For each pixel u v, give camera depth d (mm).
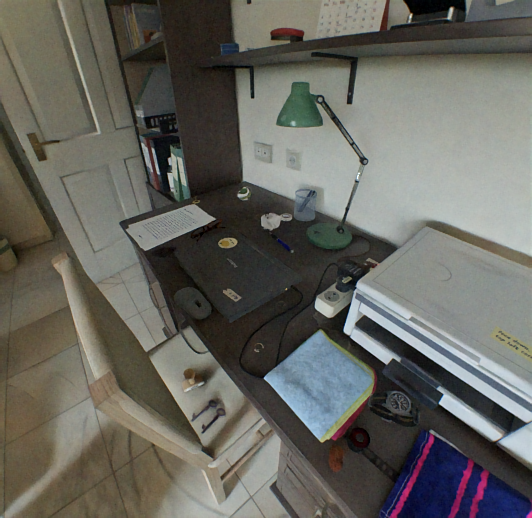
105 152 1523
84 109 1341
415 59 559
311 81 808
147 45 985
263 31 862
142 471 904
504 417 335
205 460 540
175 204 1118
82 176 1485
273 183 1194
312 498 486
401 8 532
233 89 1090
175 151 1160
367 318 510
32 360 1298
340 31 565
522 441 304
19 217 2148
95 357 317
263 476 896
